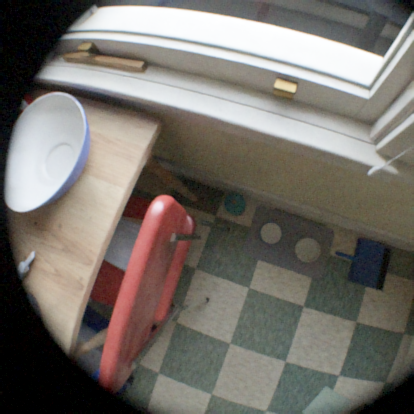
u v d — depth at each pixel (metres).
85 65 0.478
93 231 0.448
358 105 0.392
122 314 0.309
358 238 1.156
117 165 0.484
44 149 0.479
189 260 1.150
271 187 0.959
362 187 0.633
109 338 0.299
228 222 1.197
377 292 1.097
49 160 0.483
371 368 0.997
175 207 0.410
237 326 1.068
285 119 0.429
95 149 0.496
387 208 0.724
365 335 1.044
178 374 1.006
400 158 0.398
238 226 1.191
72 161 0.480
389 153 0.397
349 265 1.135
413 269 1.120
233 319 1.076
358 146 0.414
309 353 1.029
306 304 1.090
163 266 0.444
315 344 1.040
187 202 1.227
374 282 1.106
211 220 1.201
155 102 0.448
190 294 1.108
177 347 1.041
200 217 1.206
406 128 0.317
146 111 0.622
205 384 0.994
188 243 0.730
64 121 0.475
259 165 0.747
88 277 0.424
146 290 0.370
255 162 0.732
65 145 0.492
